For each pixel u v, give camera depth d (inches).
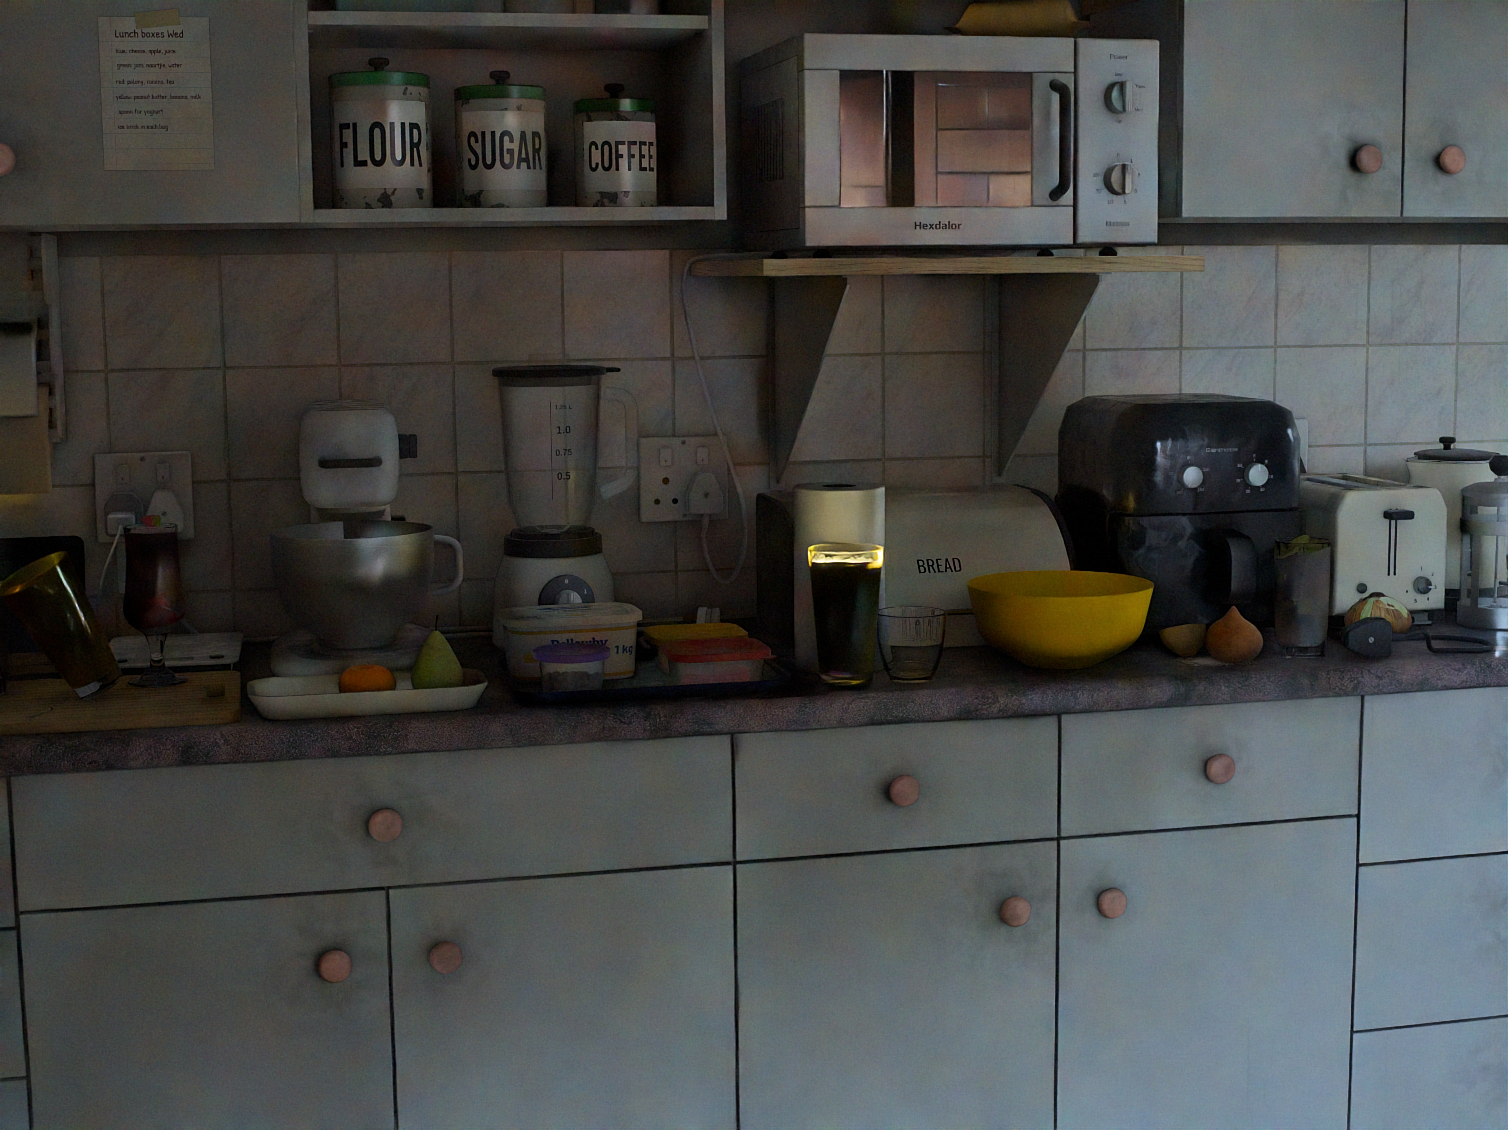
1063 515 117.19
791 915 99.61
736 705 96.83
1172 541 109.67
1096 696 100.45
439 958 94.93
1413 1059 108.19
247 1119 95.08
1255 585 108.02
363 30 103.21
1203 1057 105.45
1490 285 128.52
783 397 117.42
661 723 95.86
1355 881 106.41
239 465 113.38
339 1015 95.41
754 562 120.42
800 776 98.82
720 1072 99.83
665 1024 98.91
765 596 115.32
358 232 113.21
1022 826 101.64
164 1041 93.79
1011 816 101.45
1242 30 109.46
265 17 98.64
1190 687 101.50
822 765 98.99
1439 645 108.90
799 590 103.35
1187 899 104.11
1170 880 103.77
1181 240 123.67
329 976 93.94
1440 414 128.87
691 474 118.59
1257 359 125.70
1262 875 104.87
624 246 116.48
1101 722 101.87
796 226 103.99
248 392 113.00
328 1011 95.27
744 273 104.77
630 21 103.72
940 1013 101.95
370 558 99.58
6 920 91.57
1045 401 123.07
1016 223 104.74
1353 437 127.76
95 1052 93.17
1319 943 106.08
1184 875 103.91
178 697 96.30
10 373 104.98
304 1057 95.30
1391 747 105.57
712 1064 99.69
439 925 95.90
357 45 109.84
